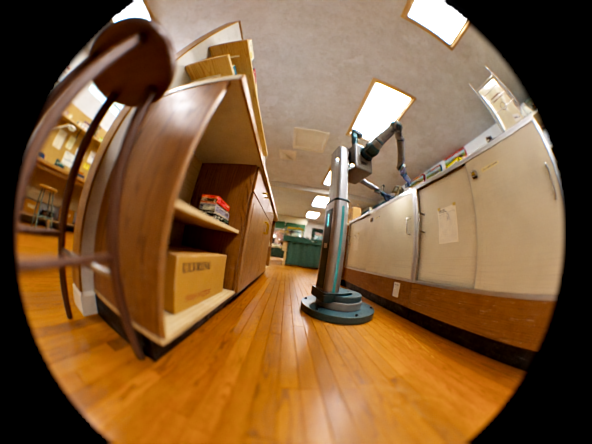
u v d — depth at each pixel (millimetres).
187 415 119
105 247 257
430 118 1375
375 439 85
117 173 184
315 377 341
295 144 3065
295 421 172
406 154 2456
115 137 261
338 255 964
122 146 178
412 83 993
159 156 291
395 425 105
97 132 821
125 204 274
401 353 419
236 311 781
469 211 437
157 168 287
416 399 160
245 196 888
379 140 910
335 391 274
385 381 280
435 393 144
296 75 1434
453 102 845
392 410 156
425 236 783
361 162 1048
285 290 1492
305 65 1251
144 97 174
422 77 818
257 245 1255
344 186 1039
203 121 305
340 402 229
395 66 876
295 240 4577
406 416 118
